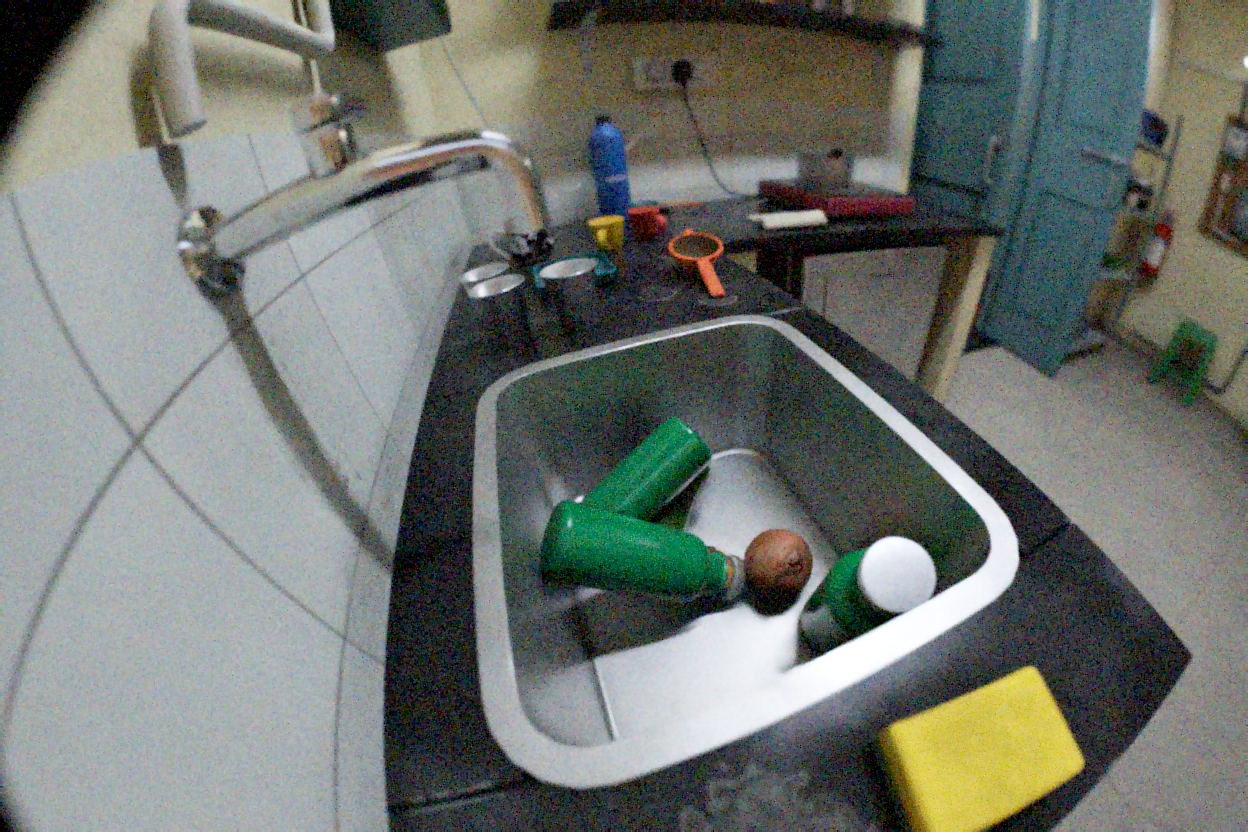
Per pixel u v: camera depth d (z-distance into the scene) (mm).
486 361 481
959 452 323
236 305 147
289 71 173
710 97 940
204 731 80
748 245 802
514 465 406
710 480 589
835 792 167
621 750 186
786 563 410
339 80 264
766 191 1072
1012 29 674
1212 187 1214
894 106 1082
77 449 54
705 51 844
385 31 298
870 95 1040
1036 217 1633
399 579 263
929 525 330
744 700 202
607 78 829
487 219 961
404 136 478
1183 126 1194
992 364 2014
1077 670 188
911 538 356
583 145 924
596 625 443
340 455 239
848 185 986
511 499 353
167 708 69
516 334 489
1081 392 1823
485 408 403
